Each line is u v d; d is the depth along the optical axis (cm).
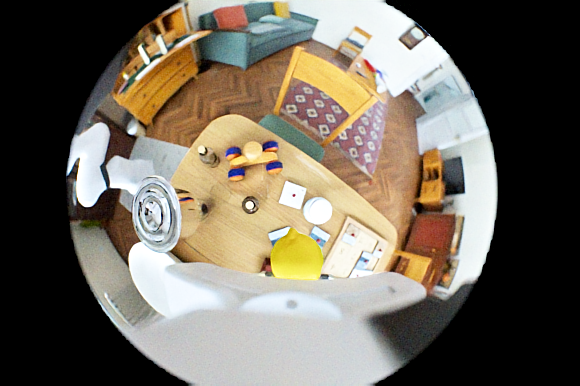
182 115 103.3
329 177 40.8
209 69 112.0
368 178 131.7
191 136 104.2
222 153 36.0
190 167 34.0
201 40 69.9
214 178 35.0
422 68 63.6
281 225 37.1
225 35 64.9
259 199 36.7
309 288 8.3
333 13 67.4
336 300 6.3
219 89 112.3
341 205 40.8
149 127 94.3
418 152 166.9
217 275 9.1
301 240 13.7
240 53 90.7
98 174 11.5
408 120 172.8
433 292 43.8
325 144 71.5
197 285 5.0
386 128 149.0
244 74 118.8
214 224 34.0
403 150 153.2
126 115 63.0
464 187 57.2
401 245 137.5
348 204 41.3
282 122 70.7
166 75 63.3
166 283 5.2
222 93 112.5
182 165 33.5
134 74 26.5
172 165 44.4
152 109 77.7
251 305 5.1
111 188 64.2
